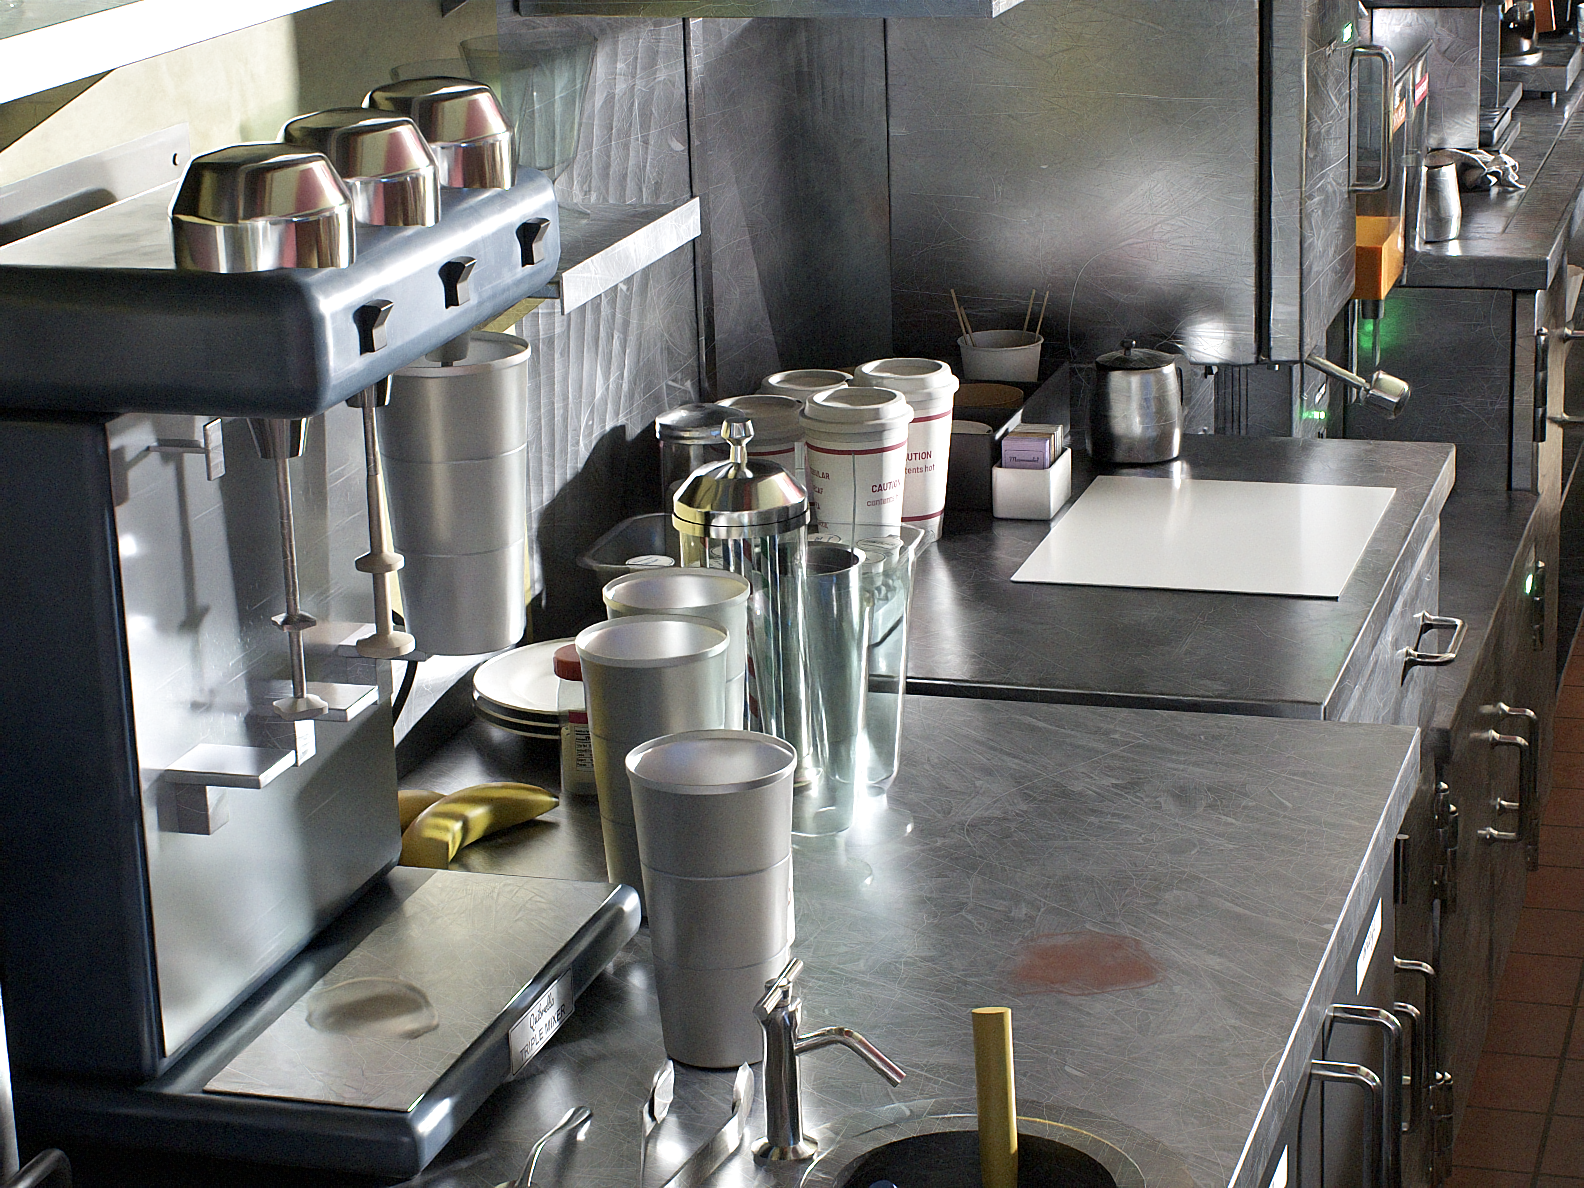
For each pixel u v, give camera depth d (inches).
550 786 96.90
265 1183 73.84
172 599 73.69
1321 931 84.96
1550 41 226.69
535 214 78.70
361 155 72.74
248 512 76.92
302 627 72.52
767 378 121.76
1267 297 132.81
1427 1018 121.51
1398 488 123.59
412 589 80.32
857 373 117.82
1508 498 163.22
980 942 85.04
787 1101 73.42
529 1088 77.90
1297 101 129.99
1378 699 115.16
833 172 136.66
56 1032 74.69
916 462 117.66
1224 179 131.62
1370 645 109.96
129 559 71.78
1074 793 94.86
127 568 71.72
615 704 85.49
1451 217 165.20
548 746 100.15
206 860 75.84
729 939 77.35
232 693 76.62
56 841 73.32
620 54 113.14
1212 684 103.39
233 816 76.99
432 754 99.85
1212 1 129.87
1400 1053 89.45
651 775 78.99
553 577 109.77
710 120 122.10
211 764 73.92
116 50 65.30
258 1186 73.71
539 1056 79.53
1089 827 92.33
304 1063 75.29
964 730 100.19
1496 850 153.28
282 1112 73.36
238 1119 73.54
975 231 135.03
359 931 82.62
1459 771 137.47
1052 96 132.65
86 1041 74.53
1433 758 131.96
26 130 73.55
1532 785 152.06
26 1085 75.11
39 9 67.26
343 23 92.86
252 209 68.61
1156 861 89.80
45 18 65.89
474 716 102.98
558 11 104.02
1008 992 82.07
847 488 113.74
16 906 74.08
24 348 69.86
